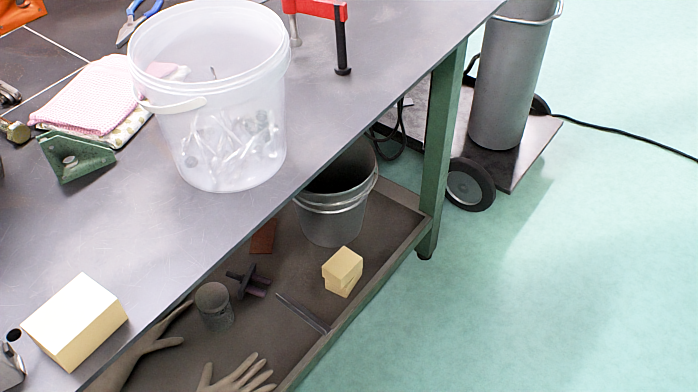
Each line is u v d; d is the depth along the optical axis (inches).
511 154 72.53
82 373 23.68
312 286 56.97
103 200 30.20
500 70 64.26
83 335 23.32
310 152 32.41
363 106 35.06
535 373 59.21
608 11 106.65
